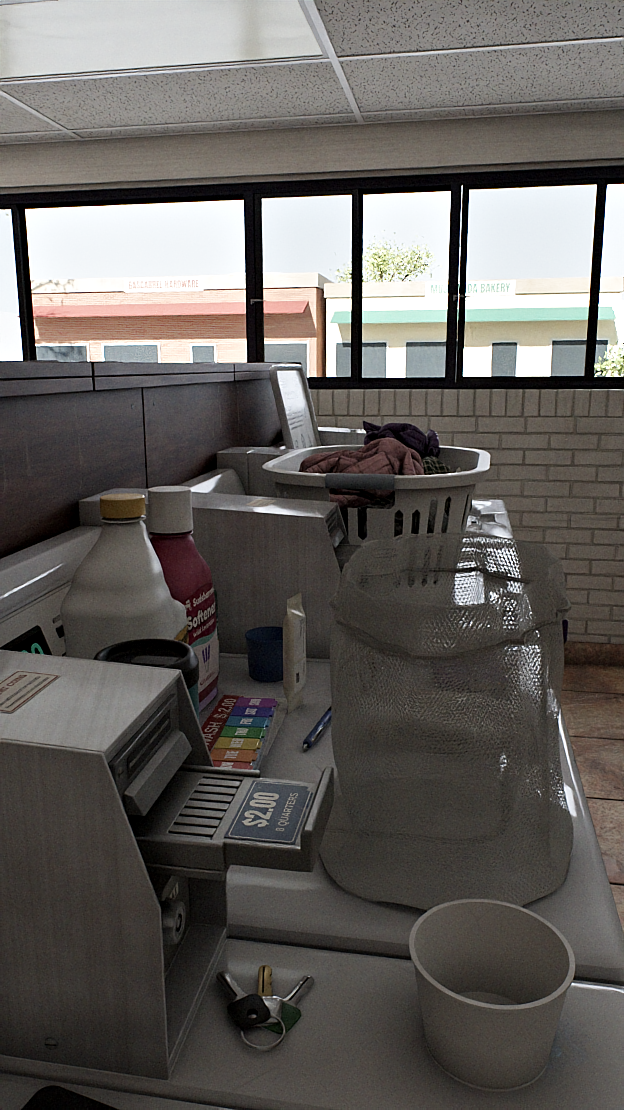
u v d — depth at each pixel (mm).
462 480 1249
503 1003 518
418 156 3405
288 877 654
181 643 664
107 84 2931
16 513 1024
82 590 740
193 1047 491
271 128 3474
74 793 437
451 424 3618
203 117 3326
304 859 449
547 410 3532
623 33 2505
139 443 1405
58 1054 478
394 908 616
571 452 3552
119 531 764
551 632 618
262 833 464
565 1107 450
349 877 633
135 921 448
